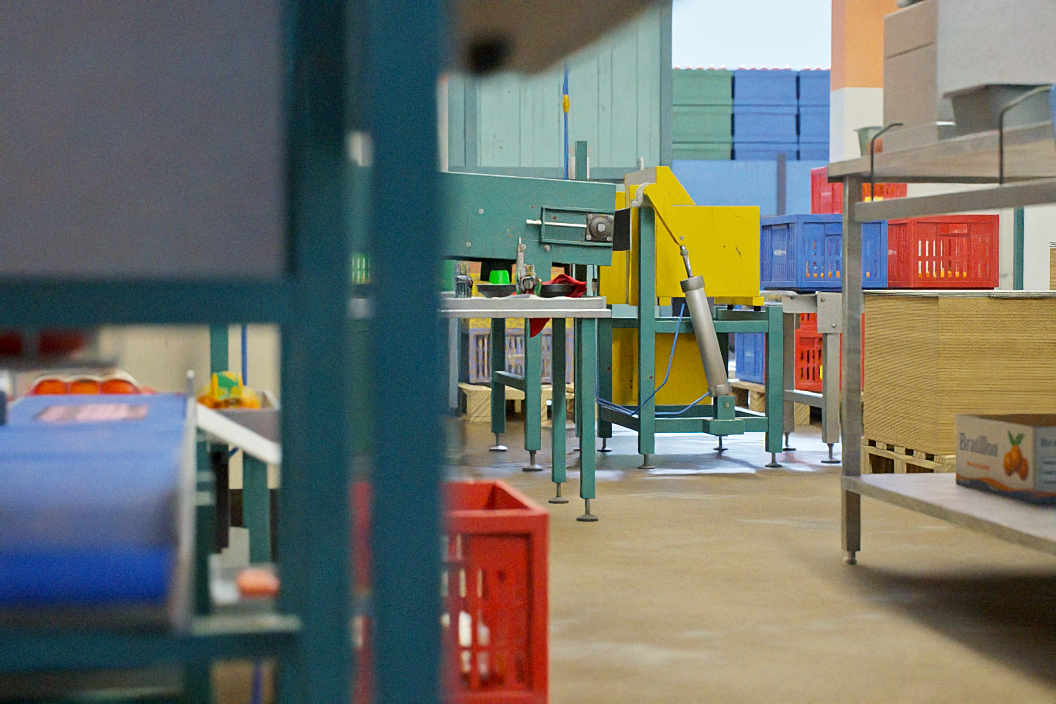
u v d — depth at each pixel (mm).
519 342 10113
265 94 1584
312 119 1559
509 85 10725
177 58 1574
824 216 7461
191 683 2130
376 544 943
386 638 945
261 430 3773
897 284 7649
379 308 940
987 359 6029
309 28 1557
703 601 4244
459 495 3591
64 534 1663
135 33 1569
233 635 1602
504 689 3126
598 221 7107
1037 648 3704
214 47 1578
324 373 1566
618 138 10818
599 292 7885
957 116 4108
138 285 1546
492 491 3599
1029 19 4250
